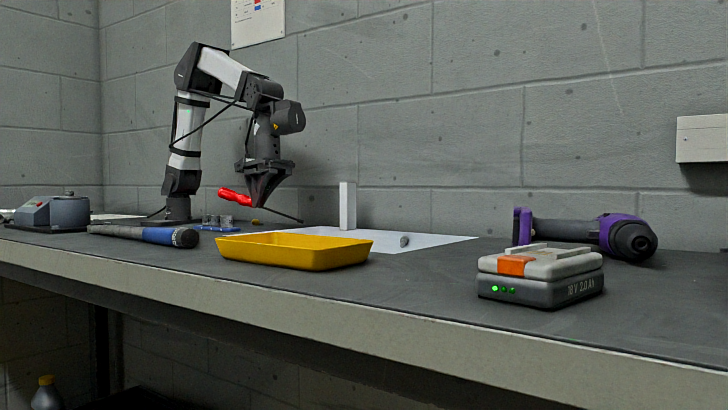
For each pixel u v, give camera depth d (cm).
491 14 99.0
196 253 75.9
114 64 186.4
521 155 96.7
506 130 98.2
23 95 172.6
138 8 175.0
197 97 124.4
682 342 33.6
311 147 129.2
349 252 63.0
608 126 87.3
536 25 93.9
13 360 172.9
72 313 187.9
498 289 44.2
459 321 39.2
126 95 182.3
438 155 107.4
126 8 179.7
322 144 126.9
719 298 46.5
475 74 101.6
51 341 182.4
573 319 39.2
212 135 153.4
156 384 178.6
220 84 127.7
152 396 157.5
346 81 121.4
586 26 88.7
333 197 125.5
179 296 61.0
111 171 191.2
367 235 101.8
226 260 69.0
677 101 81.1
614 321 38.7
